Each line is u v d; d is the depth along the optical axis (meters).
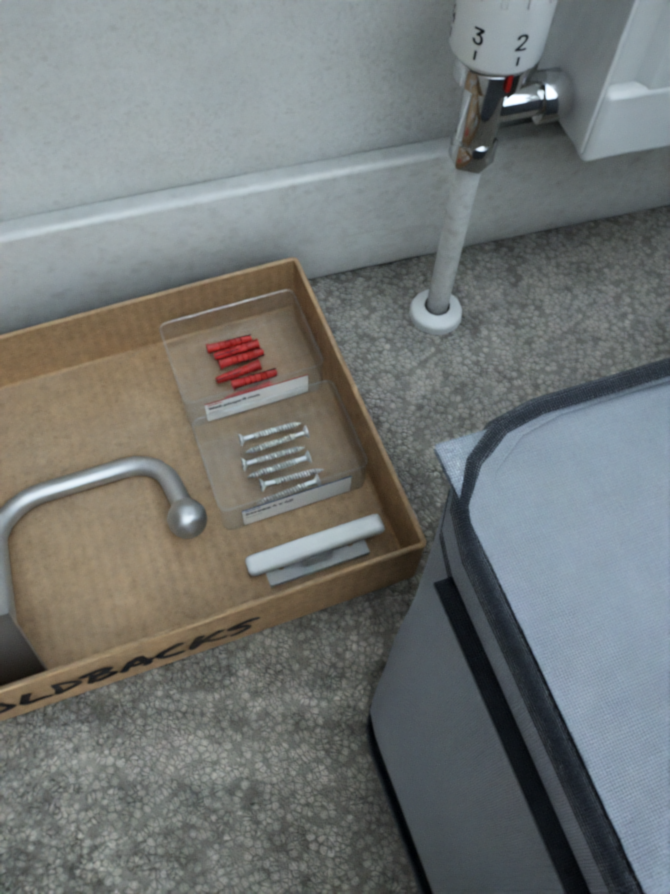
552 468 0.186
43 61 0.395
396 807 0.408
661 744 0.156
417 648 0.243
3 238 0.464
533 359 0.550
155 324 0.526
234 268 0.541
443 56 0.461
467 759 0.222
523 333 0.560
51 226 0.468
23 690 0.396
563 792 0.157
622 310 0.572
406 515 0.444
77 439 0.506
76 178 0.461
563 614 0.168
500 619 0.167
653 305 0.576
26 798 0.410
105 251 0.494
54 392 0.522
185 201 0.481
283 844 0.404
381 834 0.408
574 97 0.414
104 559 0.470
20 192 0.458
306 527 0.483
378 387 0.535
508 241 0.600
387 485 0.465
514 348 0.554
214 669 0.445
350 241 0.552
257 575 0.447
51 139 0.434
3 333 0.530
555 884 0.178
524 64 0.370
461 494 0.181
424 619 0.227
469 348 0.552
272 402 0.518
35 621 0.451
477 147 0.424
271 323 0.553
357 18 0.425
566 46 0.409
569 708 0.159
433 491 0.500
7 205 0.463
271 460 0.504
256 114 0.459
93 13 0.381
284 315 0.557
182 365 0.535
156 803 0.411
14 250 0.472
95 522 0.480
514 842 0.200
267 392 0.505
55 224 0.468
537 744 0.164
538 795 0.167
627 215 0.617
